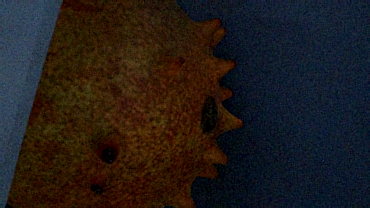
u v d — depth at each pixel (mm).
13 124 120
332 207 195
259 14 207
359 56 186
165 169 169
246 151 214
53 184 165
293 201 204
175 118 165
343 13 188
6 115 117
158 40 164
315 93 196
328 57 192
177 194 180
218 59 178
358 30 185
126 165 163
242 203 216
